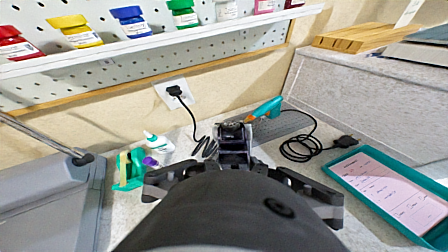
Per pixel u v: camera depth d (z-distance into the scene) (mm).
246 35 287
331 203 84
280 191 50
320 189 92
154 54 249
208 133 417
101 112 321
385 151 319
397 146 294
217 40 272
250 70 394
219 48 287
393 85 252
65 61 156
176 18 184
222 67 351
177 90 314
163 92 335
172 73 286
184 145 393
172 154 374
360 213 237
